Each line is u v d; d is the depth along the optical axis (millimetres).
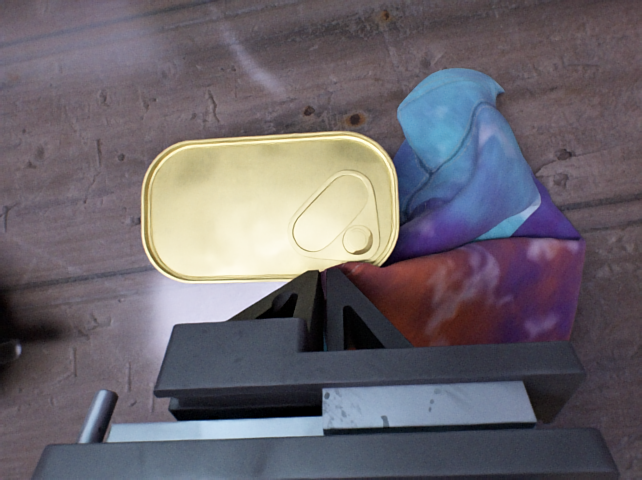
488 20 236
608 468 67
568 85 229
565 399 87
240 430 85
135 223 254
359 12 245
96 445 78
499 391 80
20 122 267
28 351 257
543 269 198
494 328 199
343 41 245
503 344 84
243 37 252
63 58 266
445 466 70
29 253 261
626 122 224
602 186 224
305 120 245
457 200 183
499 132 190
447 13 239
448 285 170
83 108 262
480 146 191
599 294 221
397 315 165
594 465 68
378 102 240
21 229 262
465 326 190
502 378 81
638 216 221
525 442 71
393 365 83
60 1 268
